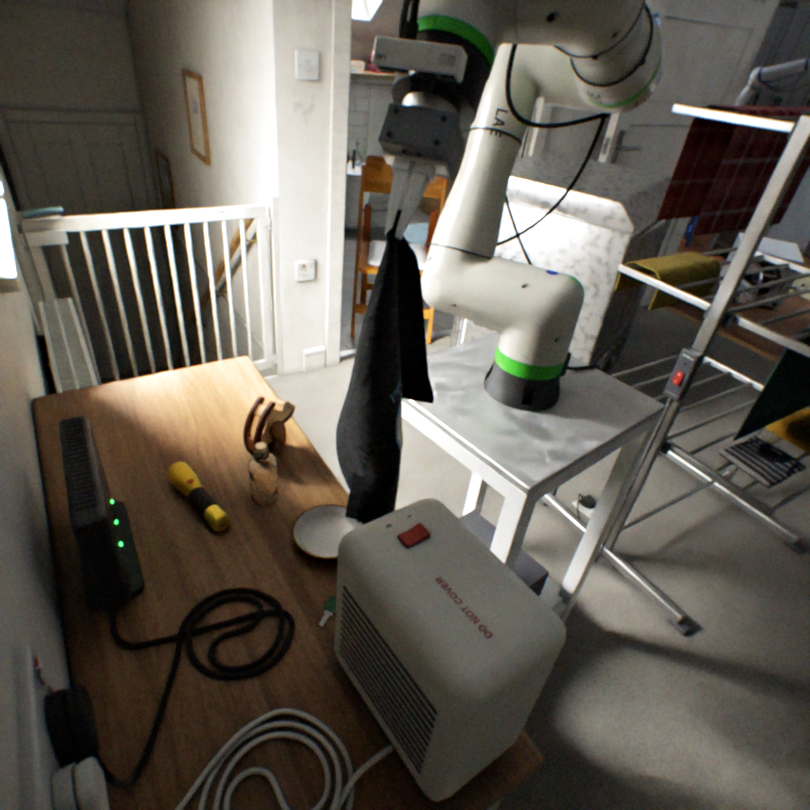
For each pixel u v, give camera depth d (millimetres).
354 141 4478
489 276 993
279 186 2085
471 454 975
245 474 854
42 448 859
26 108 3506
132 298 4477
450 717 409
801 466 1499
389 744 549
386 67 542
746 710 1454
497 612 441
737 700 1474
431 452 2214
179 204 3583
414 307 684
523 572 1443
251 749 538
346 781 523
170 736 540
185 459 869
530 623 435
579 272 2038
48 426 903
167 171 3566
